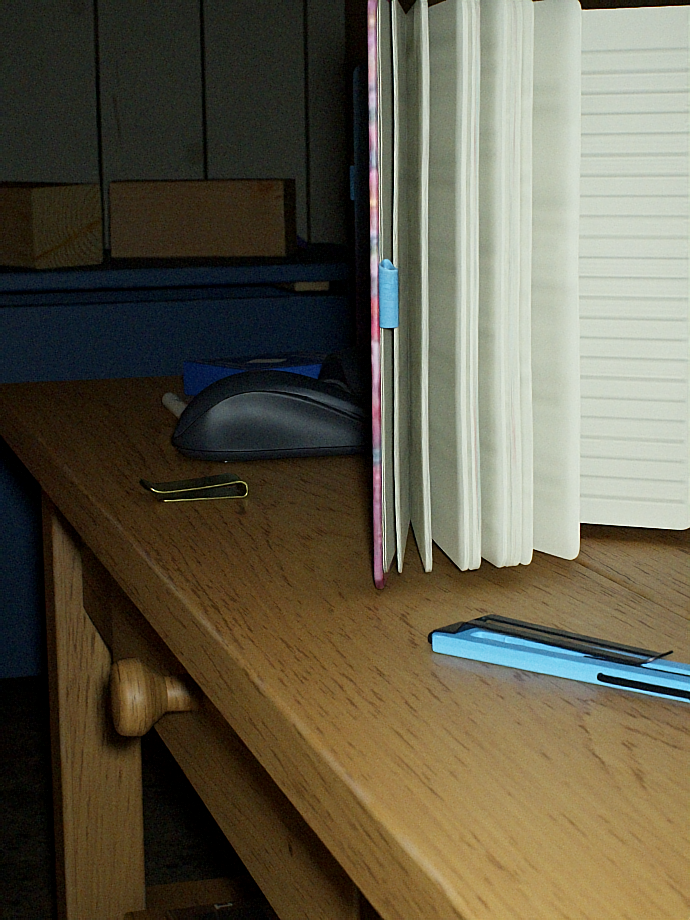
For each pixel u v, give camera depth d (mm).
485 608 596
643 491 689
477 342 611
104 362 2118
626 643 553
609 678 505
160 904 1188
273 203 2257
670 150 667
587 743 462
